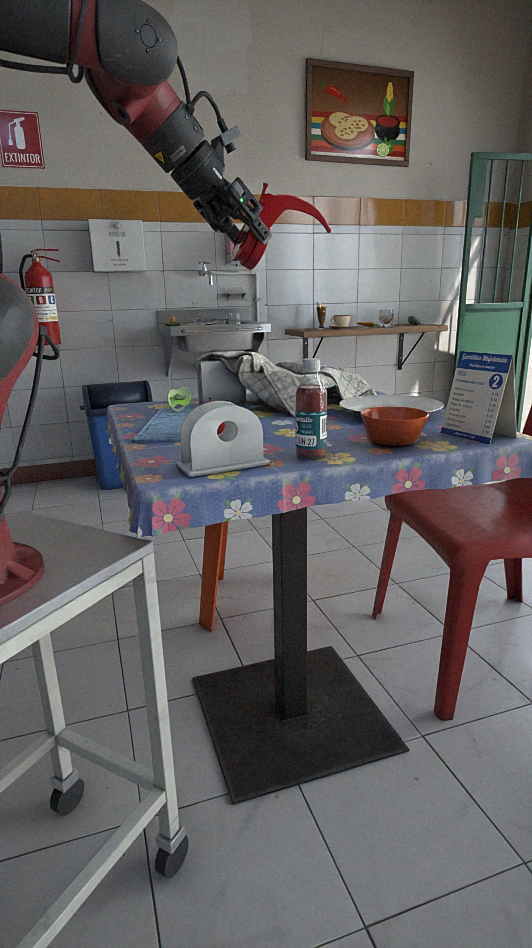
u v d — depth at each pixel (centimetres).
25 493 302.4
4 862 103.4
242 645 166.0
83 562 75.7
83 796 116.8
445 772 120.5
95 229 281.9
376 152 328.6
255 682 148.7
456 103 336.5
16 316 62.5
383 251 348.1
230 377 132.7
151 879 99.9
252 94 299.7
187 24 281.1
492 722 134.1
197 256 313.9
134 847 105.6
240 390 135.0
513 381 92.9
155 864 98.0
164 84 76.0
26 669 157.5
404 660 157.5
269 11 291.0
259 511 79.9
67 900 77.0
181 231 307.6
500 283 381.5
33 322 66.6
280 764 122.5
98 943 90.0
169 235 306.1
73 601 69.6
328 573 207.6
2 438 308.8
